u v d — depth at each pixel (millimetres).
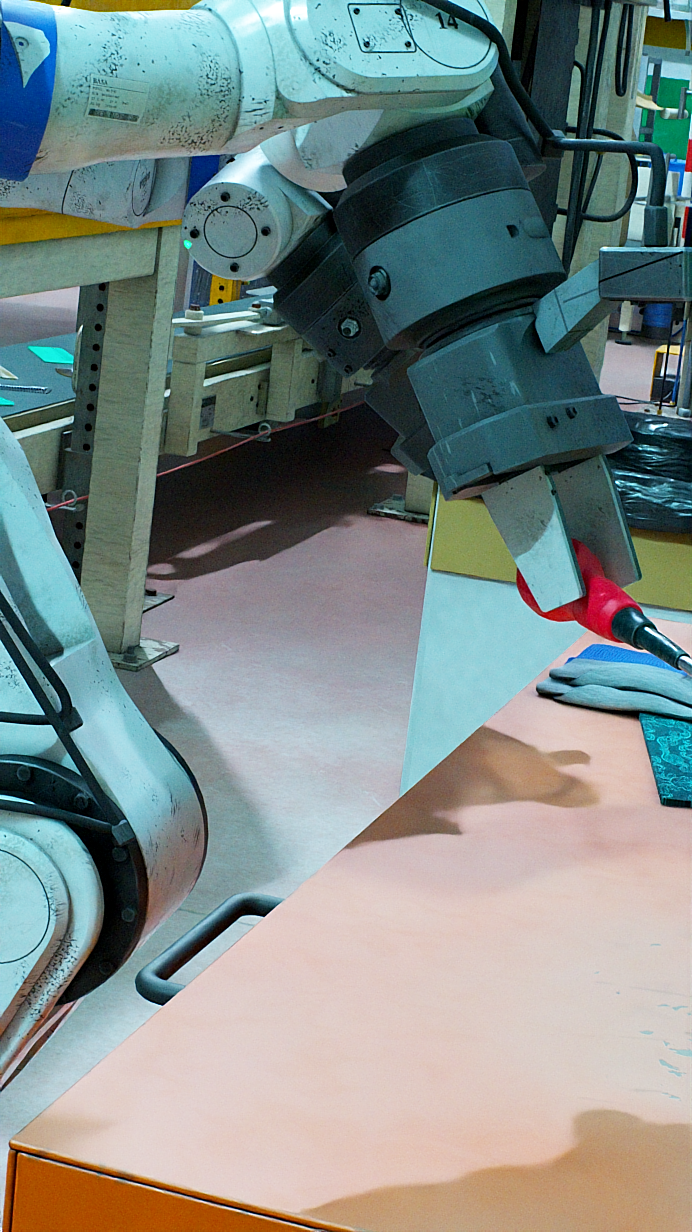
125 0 3423
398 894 1250
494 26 1088
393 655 4172
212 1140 950
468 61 1082
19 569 1404
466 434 1062
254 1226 902
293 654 4105
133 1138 943
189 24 1043
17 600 1408
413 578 4776
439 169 1080
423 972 1149
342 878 1264
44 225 3342
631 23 6146
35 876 1286
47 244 3404
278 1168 932
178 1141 945
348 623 4359
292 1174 928
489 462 1061
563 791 1455
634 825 1405
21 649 1313
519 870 1307
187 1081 1001
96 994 2606
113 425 3873
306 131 1128
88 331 4214
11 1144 929
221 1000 1089
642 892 1292
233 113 1052
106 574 3925
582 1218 917
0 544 1404
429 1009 1105
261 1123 970
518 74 5229
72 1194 925
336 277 1558
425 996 1120
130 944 1317
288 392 5208
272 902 1278
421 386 1091
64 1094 975
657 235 1056
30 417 4214
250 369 5196
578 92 6133
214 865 3048
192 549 4812
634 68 6437
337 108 1060
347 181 1119
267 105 1048
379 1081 1022
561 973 1166
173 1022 1059
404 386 1596
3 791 1313
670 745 1563
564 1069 1054
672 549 2823
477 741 1539
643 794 1466
